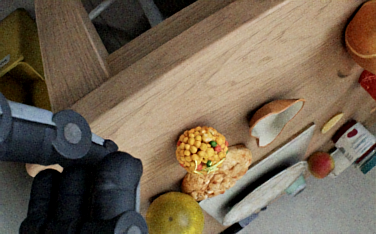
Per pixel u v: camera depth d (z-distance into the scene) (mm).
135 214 79
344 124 501
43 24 296
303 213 721
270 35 177
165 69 160
